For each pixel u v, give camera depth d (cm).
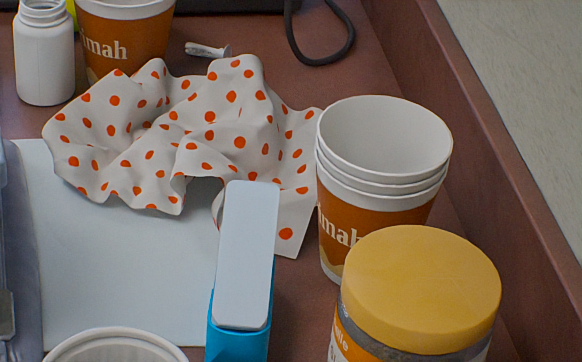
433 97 89.2
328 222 75.1
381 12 102.5
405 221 73.1
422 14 91.1
